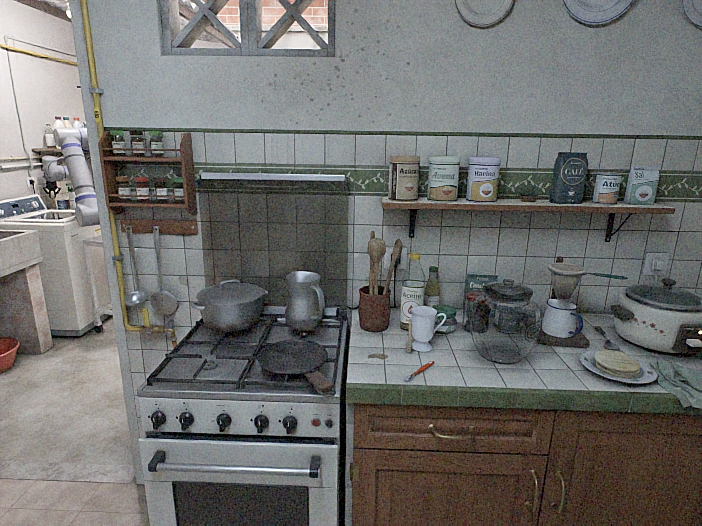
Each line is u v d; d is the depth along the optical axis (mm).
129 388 1908
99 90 1551
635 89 1519
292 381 1286
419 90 1543
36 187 3840
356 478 1293
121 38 1531
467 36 1492
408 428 1244
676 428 1213
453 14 1475
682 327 1325
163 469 1188
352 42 1509
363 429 1248
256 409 1224
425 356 1364
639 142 1555
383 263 1707
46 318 3260
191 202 1616
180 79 1560
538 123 1559
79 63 1558
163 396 1223
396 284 1728
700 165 1569
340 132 1578
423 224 1661
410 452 1264
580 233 1649
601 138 1557
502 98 1541
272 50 1548
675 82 1508
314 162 1612
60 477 2073
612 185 1487
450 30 1489
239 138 1599
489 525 1325
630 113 1540
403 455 1267
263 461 1237
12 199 3452
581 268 1458
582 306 1727
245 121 1591
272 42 1590
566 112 1546
